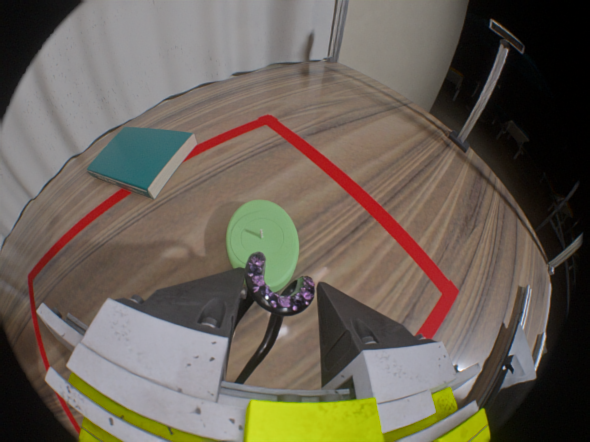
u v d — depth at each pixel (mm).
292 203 245
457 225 245
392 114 385
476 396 112
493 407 70
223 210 236
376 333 71
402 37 667
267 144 296
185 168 267
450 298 190
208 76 408
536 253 225
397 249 222
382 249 221
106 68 217
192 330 52
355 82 462
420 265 212
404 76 979
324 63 532
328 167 278
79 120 250
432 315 181
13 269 139
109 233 210
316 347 168
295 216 236
